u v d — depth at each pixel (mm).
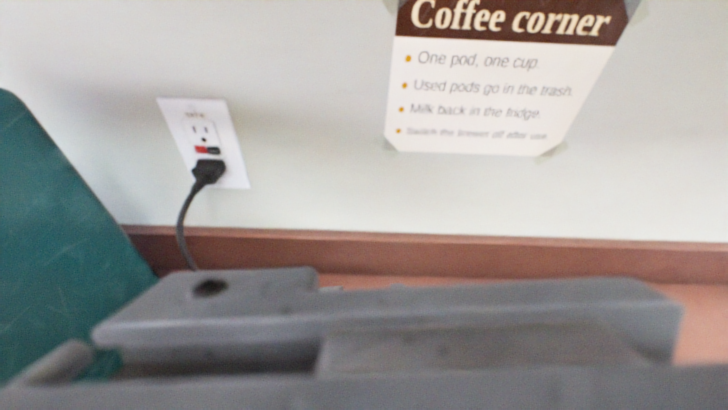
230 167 324
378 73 260
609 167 329
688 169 330
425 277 449
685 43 243
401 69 257
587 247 397
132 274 289
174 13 230
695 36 239
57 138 306
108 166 331
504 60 252
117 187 352
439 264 425
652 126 294
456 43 243
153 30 238
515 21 232
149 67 258
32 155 197
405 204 369
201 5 226
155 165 330
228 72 260
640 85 266
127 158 323
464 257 413
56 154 213
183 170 334
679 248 399
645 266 426
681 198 360
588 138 304
